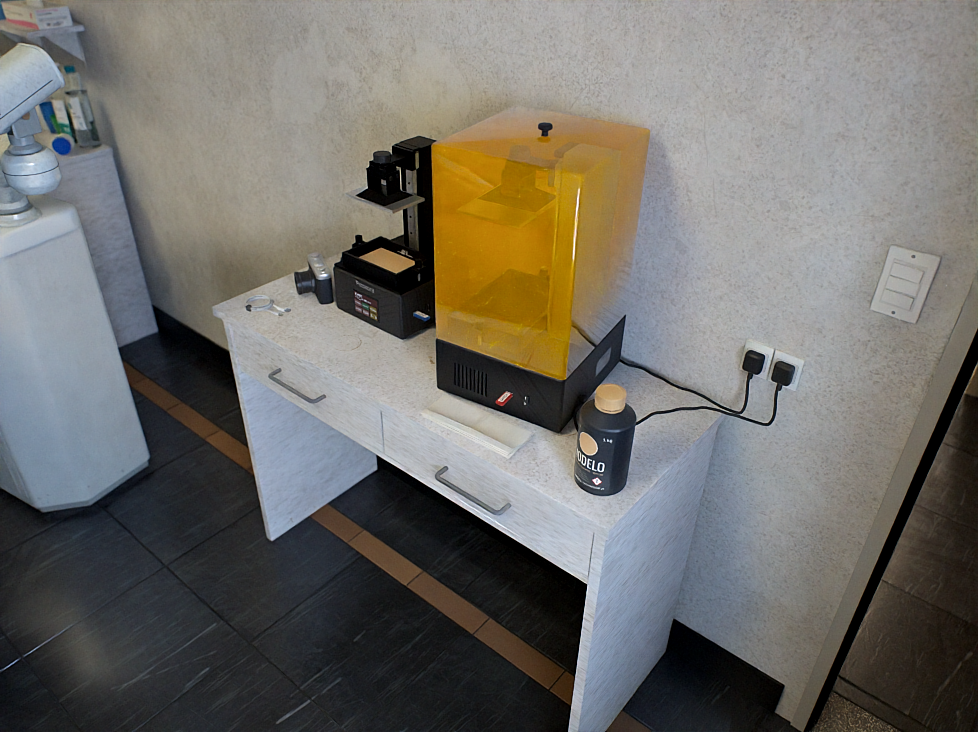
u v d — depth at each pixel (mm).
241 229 2529
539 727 1816
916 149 1154
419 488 2471
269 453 2144
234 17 2083
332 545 2284
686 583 1869
